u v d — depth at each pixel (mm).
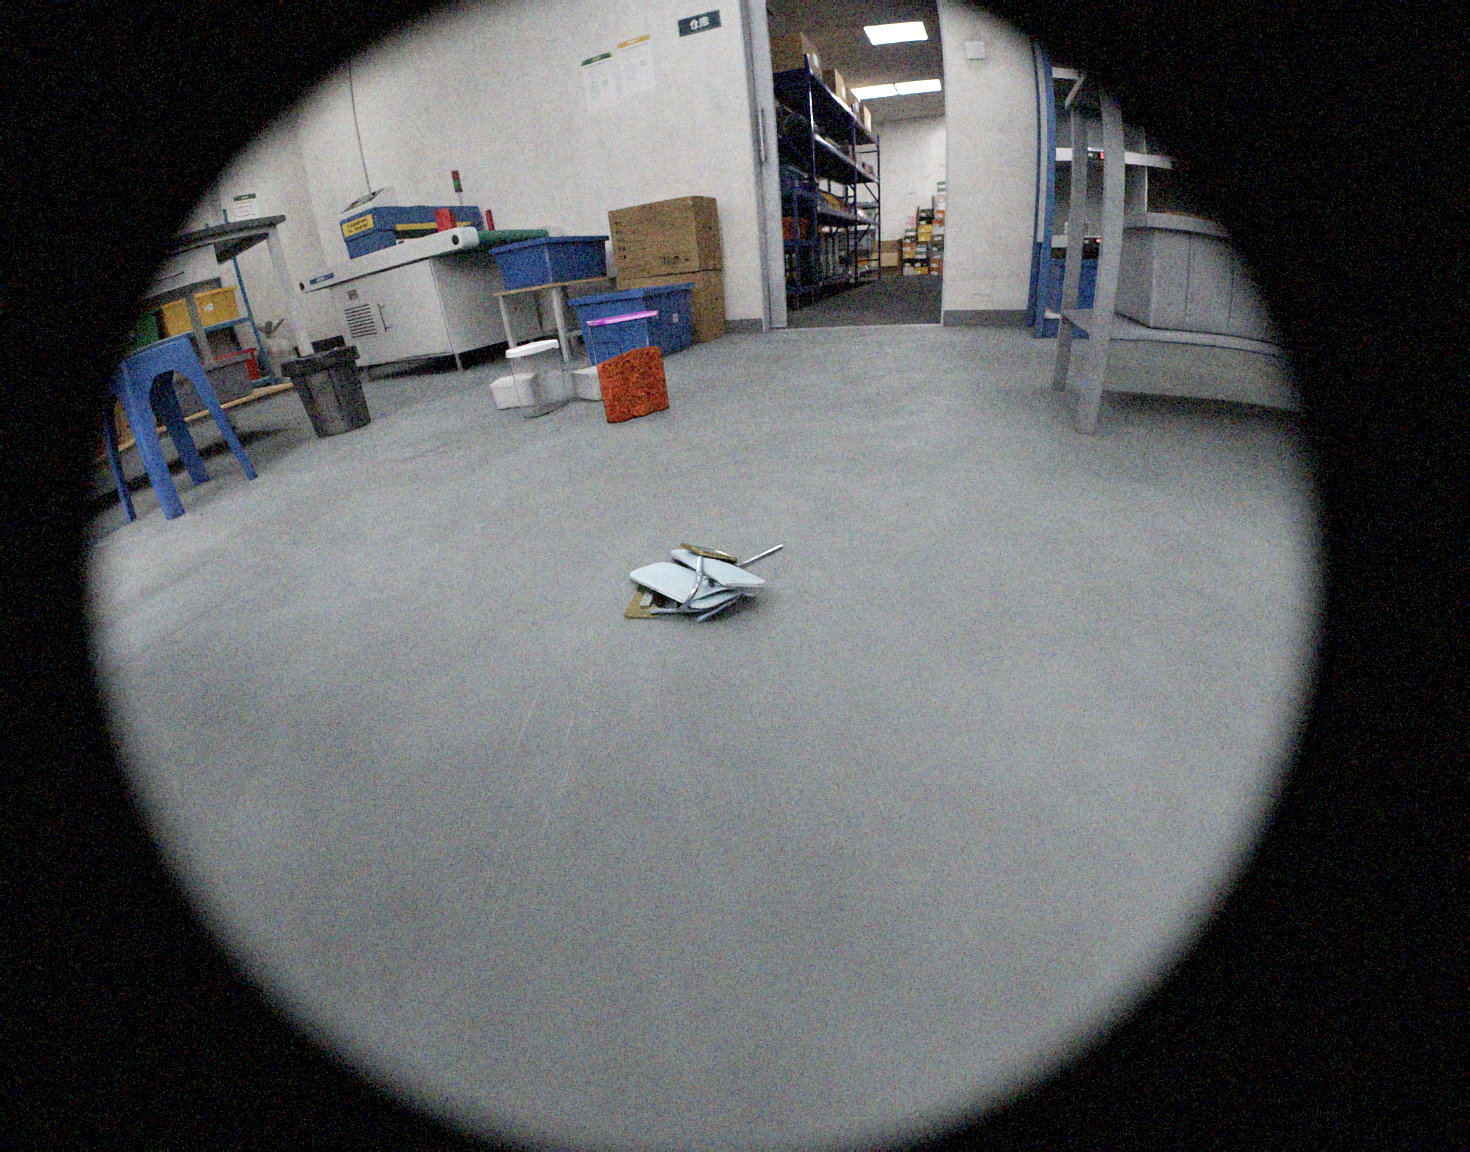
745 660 571
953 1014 273
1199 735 408
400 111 3302
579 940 336
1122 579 620
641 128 2828
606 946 332
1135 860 330
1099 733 431
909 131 8263
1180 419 1133
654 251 2836
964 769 422
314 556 947
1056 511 793
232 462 1841
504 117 3077
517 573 800
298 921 350
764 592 683
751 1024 284
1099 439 1053
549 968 321
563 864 387
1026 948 297
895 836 379
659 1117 244
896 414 1332
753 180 2753
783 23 4310
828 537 796
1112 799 375
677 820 412
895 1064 255
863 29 4460
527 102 2977
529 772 468
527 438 1509
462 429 1720
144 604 856
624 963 321
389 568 864
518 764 477
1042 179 2134
